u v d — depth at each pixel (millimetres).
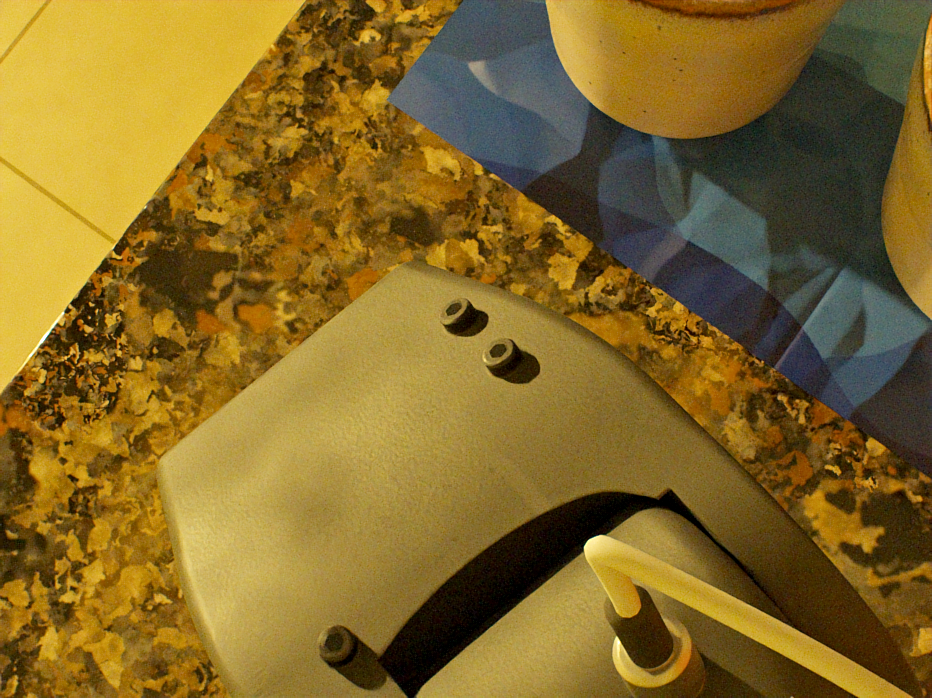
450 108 576
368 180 573
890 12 578
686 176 570
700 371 560
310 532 337
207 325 566
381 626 323
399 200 572
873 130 571
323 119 577
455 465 335
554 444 331
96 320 567
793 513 552
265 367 564
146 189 1525
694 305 563
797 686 296
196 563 344
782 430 556
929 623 545
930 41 448
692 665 292
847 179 569
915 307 561
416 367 352
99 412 562
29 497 558
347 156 575
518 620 318
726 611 258
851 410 556
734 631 300
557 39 550
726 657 299
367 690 319
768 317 562
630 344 562
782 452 555
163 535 555
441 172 573
